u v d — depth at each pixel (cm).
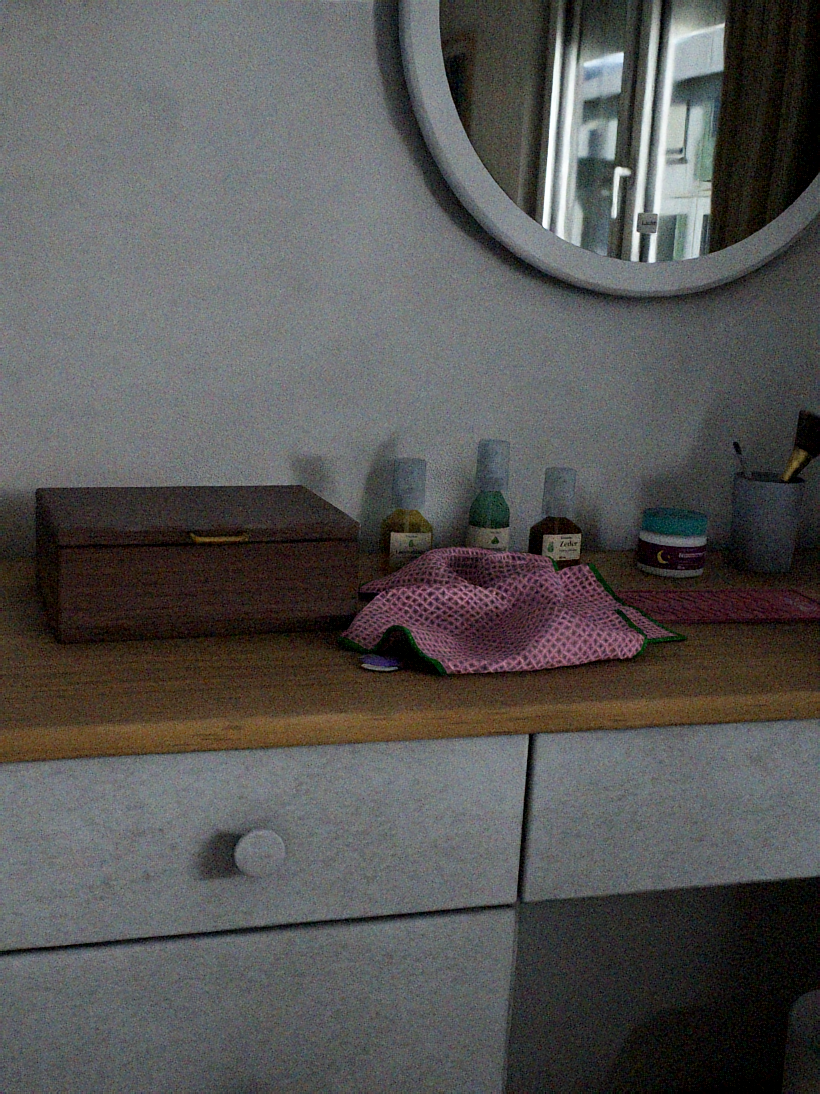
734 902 163.6
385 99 130.3
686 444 147.8
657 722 97.5
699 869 103.2
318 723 90.1
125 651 101.6
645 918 160.5
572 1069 162.5
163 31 123.3
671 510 137.7
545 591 111.9
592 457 145.0
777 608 123.7
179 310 129.3
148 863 90.4
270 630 108.0
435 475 140.4
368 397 136.5
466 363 138.6
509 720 94.1
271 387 133.5
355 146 130.5
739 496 138.9
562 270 135.9
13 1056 90.8
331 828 93.7
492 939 99.4
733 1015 167.5
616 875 101.2
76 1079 92.5
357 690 95.6
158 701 91.2
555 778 97.8
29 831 87.6
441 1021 99.7
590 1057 162.8
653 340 143.9
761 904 164.8
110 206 125.4
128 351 128.9
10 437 127.6
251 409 133.4
